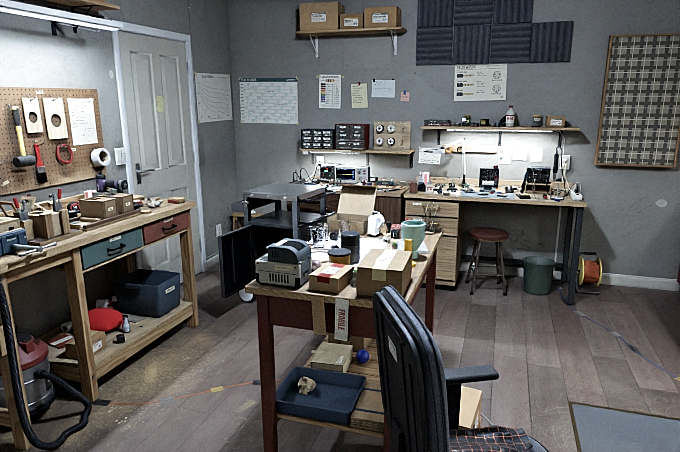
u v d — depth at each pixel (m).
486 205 4.470
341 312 1.781
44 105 2.909
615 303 3.911
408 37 4.346
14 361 2.067
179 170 4.231
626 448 2.290
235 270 3.653
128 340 2.933
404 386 1.201
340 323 1.792
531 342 3.290
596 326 3.519
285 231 4.192
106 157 3.330
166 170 4.067
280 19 4.645
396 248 2.217
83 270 2.535
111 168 3.492
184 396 2.703
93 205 2.741
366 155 4.689
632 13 3.824
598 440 2.344
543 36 4.012
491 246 4.539
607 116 3.976
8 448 2.306
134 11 3.600
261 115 4.916
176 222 3.222
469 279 4.445
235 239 3.636
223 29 4.722
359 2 4.401
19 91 2.768
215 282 4.399
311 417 2.026
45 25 2.923
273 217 3.898
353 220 2.735
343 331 1.796
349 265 1.926
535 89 4.141
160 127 3.961
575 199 3.745
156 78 3.877
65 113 3.066
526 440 1.595
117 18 3.450
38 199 2.958
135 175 3.728
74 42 3.125
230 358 3.103
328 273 1.835
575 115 4.097
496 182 4.250
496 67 4.190
